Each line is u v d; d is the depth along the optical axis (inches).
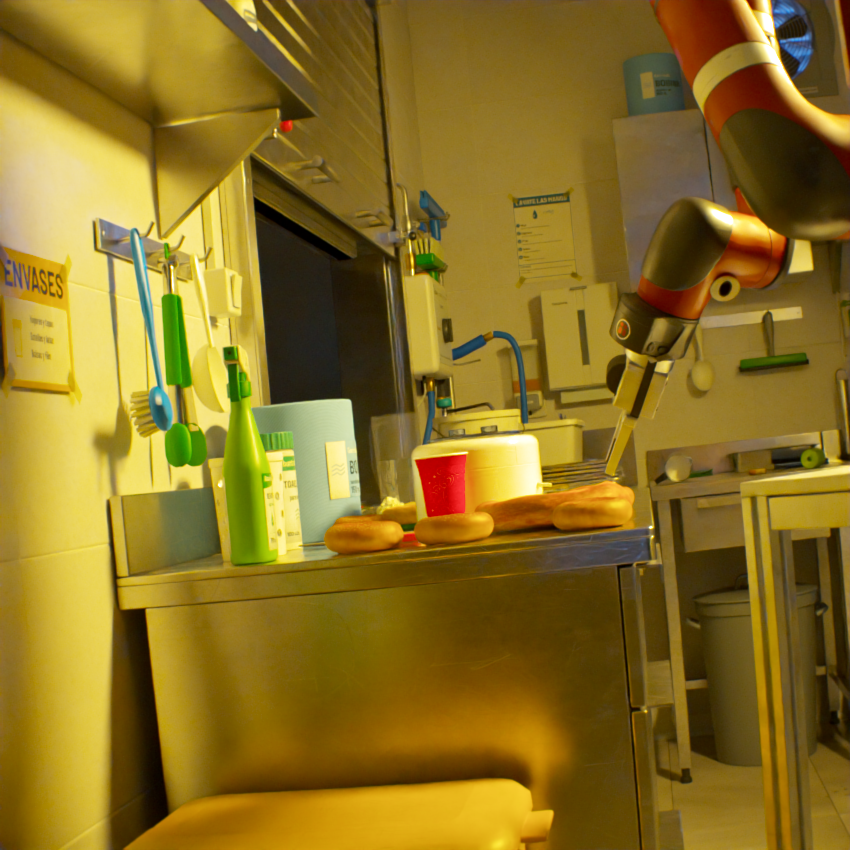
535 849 68.17
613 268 197.60
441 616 69.02
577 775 67.91
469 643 68.80
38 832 59.14
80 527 67.92
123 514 71.53
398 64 188.54
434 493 80.42
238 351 72.05
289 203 126.14
